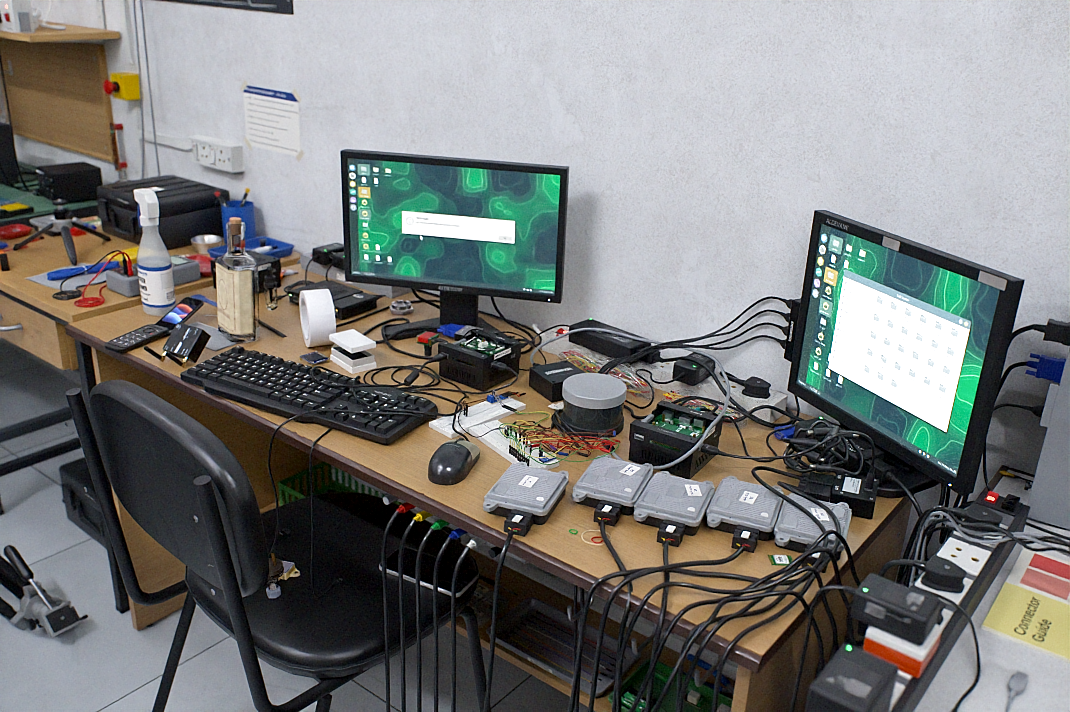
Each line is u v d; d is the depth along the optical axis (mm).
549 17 1783
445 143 2030
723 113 1624
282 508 1875
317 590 1632
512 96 1887
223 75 2428
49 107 2985
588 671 1899
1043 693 1013
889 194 1491
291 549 1739
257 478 2364
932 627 971
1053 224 1361
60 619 2137
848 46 1467
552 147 1862
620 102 1741
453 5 1914
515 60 1858
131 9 2595
